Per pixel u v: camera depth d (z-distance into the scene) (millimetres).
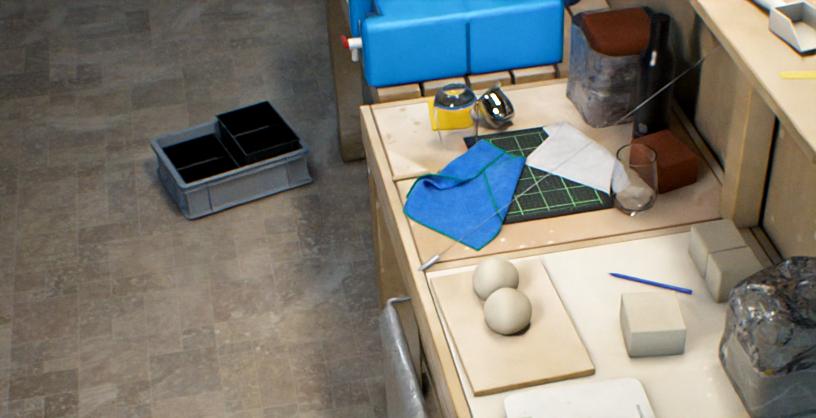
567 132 2592
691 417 2011
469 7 2740
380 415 3181
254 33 4616
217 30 4641
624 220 2389
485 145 2562
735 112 2238
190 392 3263
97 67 4476
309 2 4775
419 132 2629
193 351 3377
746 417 2006
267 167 3807
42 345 3414
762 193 2313
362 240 3703
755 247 2317
